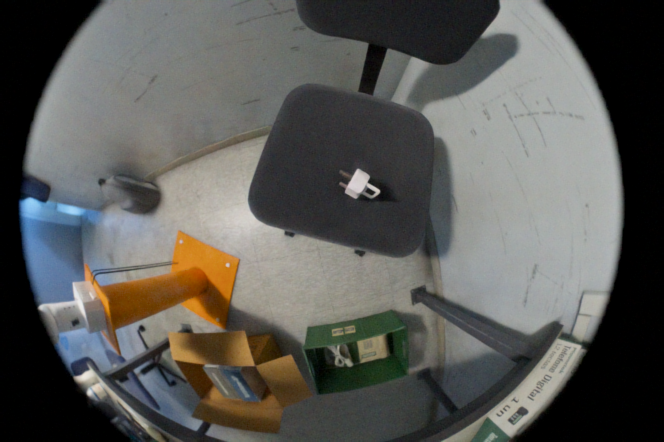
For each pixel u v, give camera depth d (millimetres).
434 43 240
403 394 675
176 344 517
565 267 124
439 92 476
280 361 536
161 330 741
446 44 225
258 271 813
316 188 399
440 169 622
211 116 640
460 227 566
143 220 852
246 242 833
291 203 392
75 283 130
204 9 201
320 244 830
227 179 880
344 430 618
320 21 272
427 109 580
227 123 727
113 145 448
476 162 425
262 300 791
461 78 353
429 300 654
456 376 502
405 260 813
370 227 383
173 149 735
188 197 869
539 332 150
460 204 547
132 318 290
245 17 281
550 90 96
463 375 450
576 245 98
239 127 788
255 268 815
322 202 393
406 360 562
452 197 586
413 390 677
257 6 257
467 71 317
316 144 415
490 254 415
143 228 845
